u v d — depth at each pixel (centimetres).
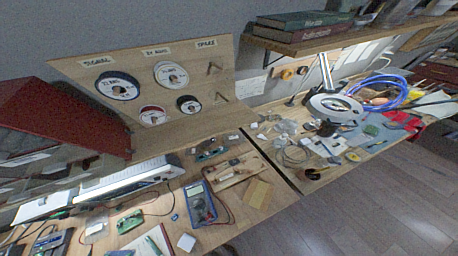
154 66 25.1
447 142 142.3
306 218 101.1
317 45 28.2
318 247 89.8
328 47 29.3
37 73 28.2
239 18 35.3
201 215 42.8
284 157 59.9
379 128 67.5
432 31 79.3
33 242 42.5
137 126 39.8
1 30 22.0
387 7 32.4
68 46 26.7
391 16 32.8
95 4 23.7
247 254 88.8
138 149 33.9
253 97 70.6
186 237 40.3
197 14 30.9
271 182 52.4
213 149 61.1
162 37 31.9
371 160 131.6
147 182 46.5
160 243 40.7
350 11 38.7
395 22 33.8
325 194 112.1
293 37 27.9
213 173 54.9
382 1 41.5
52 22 23.4
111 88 22.1
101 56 20.8
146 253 39.2
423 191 110.6
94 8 24.0
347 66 84.9
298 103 86.7
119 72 23.5
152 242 40.3
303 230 96.3
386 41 78.2
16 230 44.9
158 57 24.3
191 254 39.0
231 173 53.4
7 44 23.5
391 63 114.3
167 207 47.8
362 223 97.7
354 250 88.0
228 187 51.8
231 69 33.6
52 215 38.7
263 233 96.0
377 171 123.8
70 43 26.5
